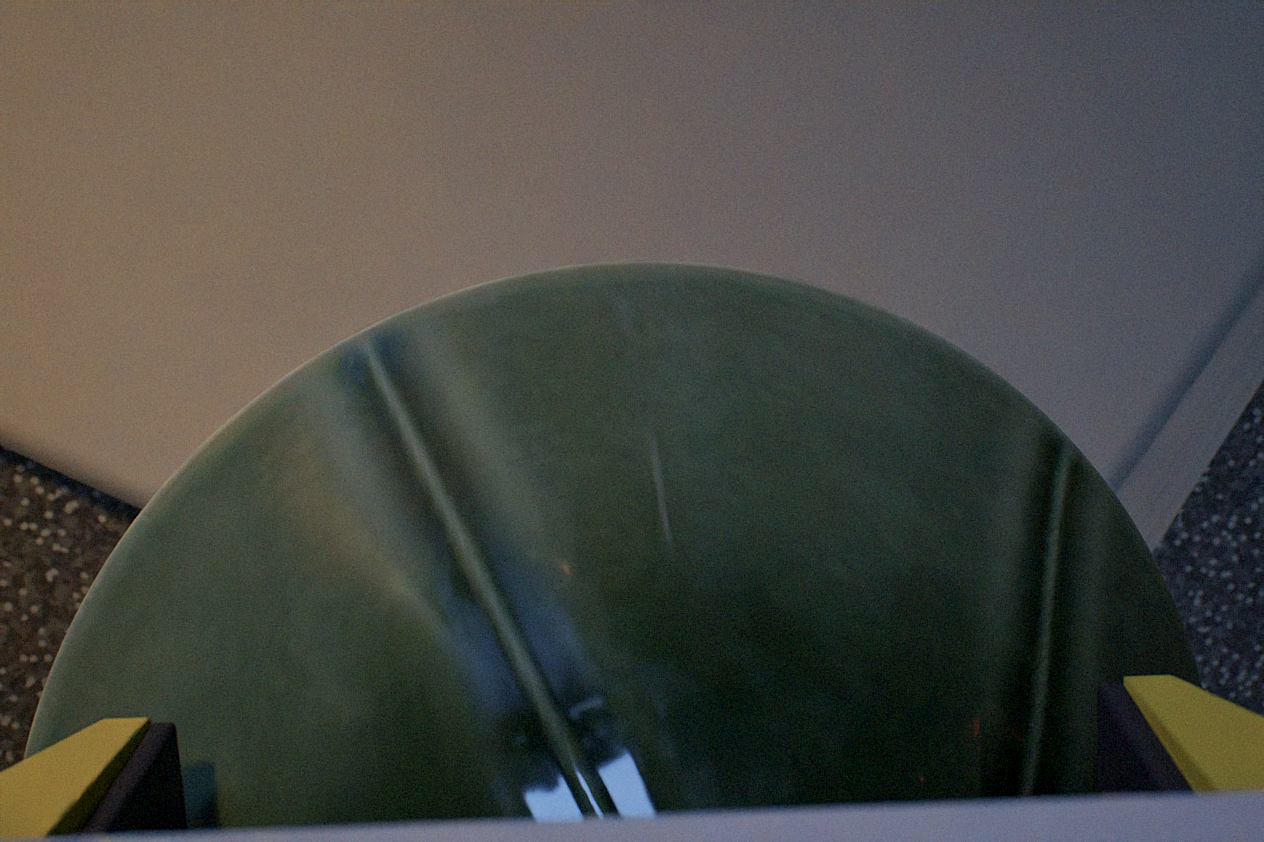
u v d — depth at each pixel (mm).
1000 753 135
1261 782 116
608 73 398
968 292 430
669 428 151
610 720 129
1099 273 433
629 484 146
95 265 394
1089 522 170
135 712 154
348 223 400
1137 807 64
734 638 134
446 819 129
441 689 135
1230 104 424
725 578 138
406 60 390
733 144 408
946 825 63
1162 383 447
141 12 377
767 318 165
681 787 125
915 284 427
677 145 406
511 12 390
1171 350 444
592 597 137
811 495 147
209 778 145
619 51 396
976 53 410
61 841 66
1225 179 430
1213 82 421
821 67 405
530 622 136
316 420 159
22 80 378
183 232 395
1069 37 412
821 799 125
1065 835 62
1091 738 147
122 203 390
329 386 161
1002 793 133
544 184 404
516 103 397
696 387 155
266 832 65
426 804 130
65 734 160
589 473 147
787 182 413
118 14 377
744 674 131
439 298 165
